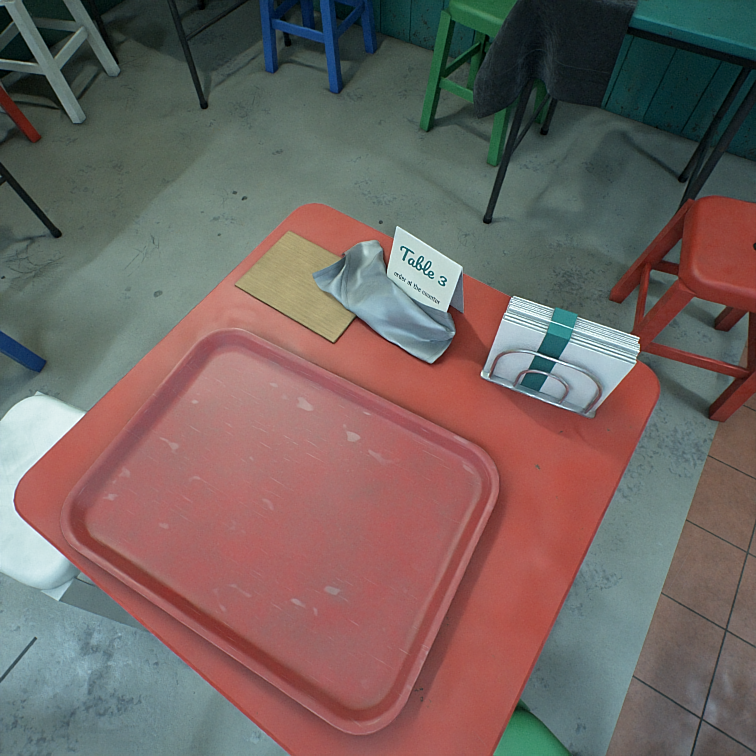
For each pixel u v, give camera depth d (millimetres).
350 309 715
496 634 534
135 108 2090
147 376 682
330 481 609
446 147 1962
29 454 918
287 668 515
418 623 535
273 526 584
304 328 716
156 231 1772
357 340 705
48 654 1165
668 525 1288
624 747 1075
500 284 1650
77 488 588
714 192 1836
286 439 634
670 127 1974
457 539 575
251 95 2124
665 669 1141
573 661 1150
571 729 1090
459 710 503
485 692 510
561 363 580
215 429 641
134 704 1118
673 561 1248
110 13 2429
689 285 1118
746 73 1507
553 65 1233
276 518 589
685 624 1183
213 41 2311
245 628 535
